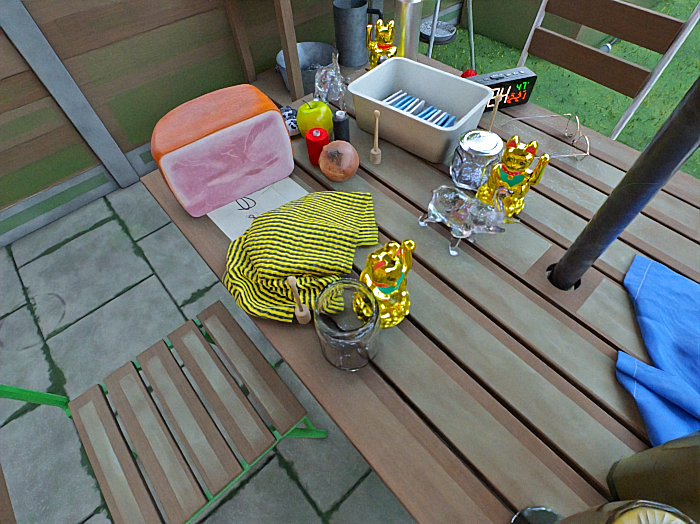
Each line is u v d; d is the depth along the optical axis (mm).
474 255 568
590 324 493
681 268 543
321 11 1924
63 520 969
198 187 591
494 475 392
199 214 629
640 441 406
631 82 995
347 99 846
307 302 502
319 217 583
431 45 1966
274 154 633
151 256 1507
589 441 408
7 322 1340
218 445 661
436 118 750
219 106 575
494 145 601
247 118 557
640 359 462
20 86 1281
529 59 2424
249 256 546
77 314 1352
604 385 445
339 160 623
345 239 556
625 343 476
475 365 465
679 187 646
